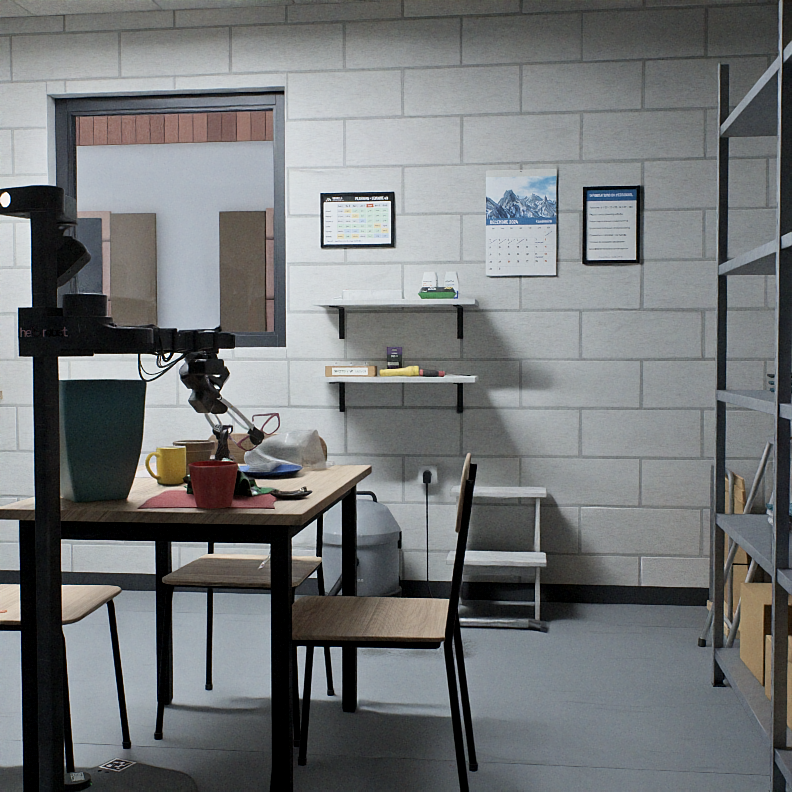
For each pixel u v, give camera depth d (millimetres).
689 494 4618
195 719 3216
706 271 4573
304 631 2477
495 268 4673
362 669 3718
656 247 4595
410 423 4759
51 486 2135
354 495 3247
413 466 4766
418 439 4758
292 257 4795
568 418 4670
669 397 4613
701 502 4613
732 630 3592
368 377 4489
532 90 4634
